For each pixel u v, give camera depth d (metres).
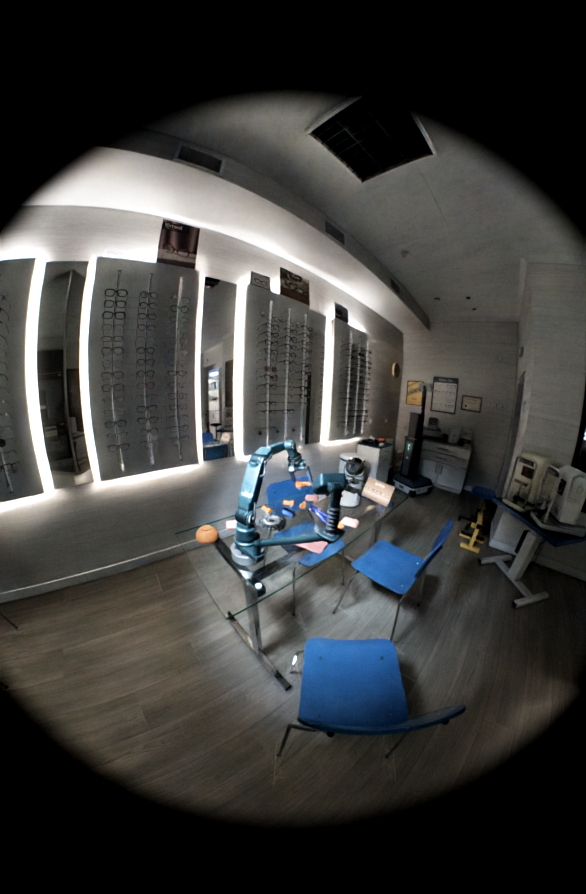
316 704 0.514
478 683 0.673
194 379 1.558
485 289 1.882
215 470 1.968
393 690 0.533
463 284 1.972
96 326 0.980
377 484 1.506
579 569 1.067
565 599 0.934
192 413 1.619
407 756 0.427
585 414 1.011
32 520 0.954
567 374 1.090
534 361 1.323
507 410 2.752
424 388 3.000
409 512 2.789
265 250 1.654
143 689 0.689
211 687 0.802
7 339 0.590
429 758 0.386
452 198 0.795
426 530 2.345
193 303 1.367
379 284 2.183
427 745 0.451
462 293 2.195
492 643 0.886
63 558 1.139
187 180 0.702
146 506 1.592
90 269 0.846
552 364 1.187
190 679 0.822
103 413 1.172
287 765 0.453
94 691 0.564
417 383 3.938
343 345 2.605
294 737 0.587
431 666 0.873
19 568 0.865
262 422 2.088
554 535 0.892
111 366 1.039
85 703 0.479
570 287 0.787
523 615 0.991
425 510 2.829
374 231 1.476
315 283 2.164
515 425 2.475
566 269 0.739
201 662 0.937
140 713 0.559
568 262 0.686
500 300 1.973
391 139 0.453
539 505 1.211
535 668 0.584
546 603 0.995
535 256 0.913
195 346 1.487
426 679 0.802
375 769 0.401
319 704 0.514
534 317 1.191
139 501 1.545
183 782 0.307
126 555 1.522
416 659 0.941
